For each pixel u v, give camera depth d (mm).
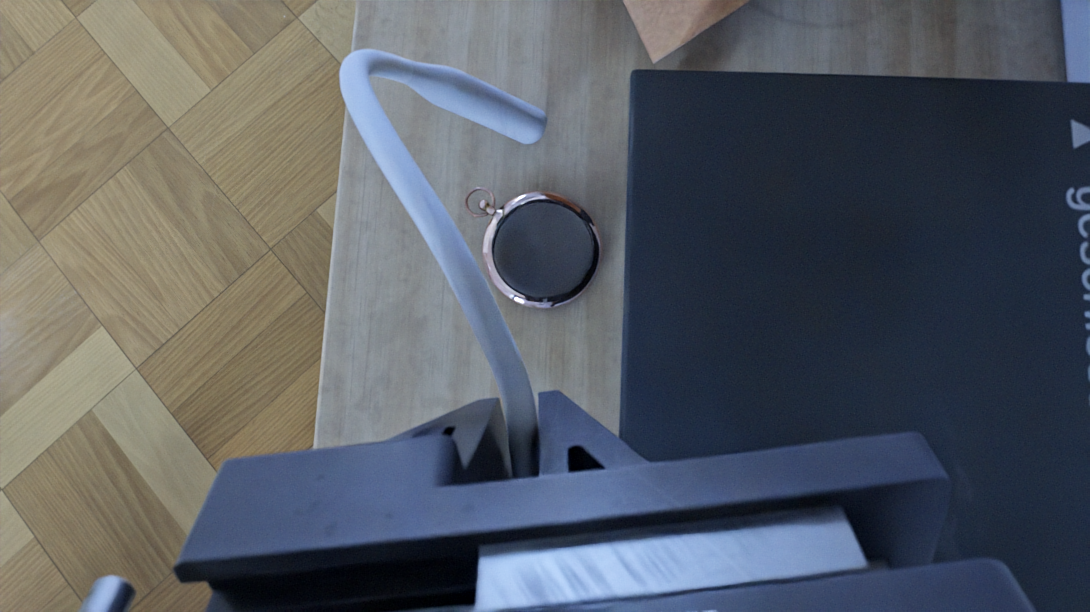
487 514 80
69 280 1016
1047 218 166
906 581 66
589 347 201
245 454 964
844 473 77
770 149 172
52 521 964
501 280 201
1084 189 166
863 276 166
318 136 1028
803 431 162
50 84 1066
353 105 128
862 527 79
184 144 1038
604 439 123
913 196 168
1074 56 195
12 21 1087
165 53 1063
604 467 117
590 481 82
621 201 207
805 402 162
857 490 76
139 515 959
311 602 85
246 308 995
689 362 165
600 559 76
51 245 1026
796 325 165
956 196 168
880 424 161
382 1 221
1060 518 156
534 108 200
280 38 1056
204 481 961
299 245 1005
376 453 90
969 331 163
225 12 1068
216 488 89
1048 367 161
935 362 162
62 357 999
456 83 182
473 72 216
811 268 167
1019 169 168
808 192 170
